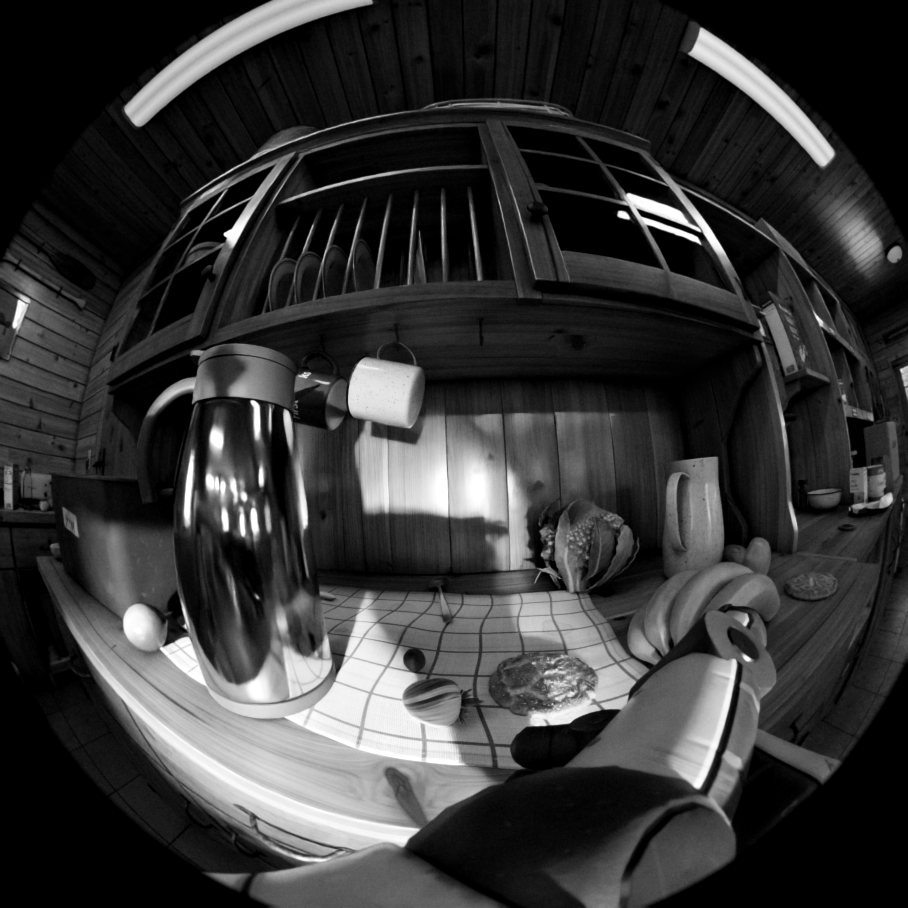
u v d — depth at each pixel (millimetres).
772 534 316
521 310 356
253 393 171
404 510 585
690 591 167
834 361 414
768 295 440
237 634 125
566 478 586
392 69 387
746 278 623
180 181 528
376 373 327
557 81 430
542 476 588
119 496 167
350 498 590
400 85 486
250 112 374
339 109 555
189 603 119
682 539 345
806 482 455
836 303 384
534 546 569
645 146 380
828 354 331
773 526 316
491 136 367
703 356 436
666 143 589
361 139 407
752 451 388
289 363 203
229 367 160
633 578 413
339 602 390
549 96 528
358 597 419
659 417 599
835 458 349
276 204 390
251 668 123
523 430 601
